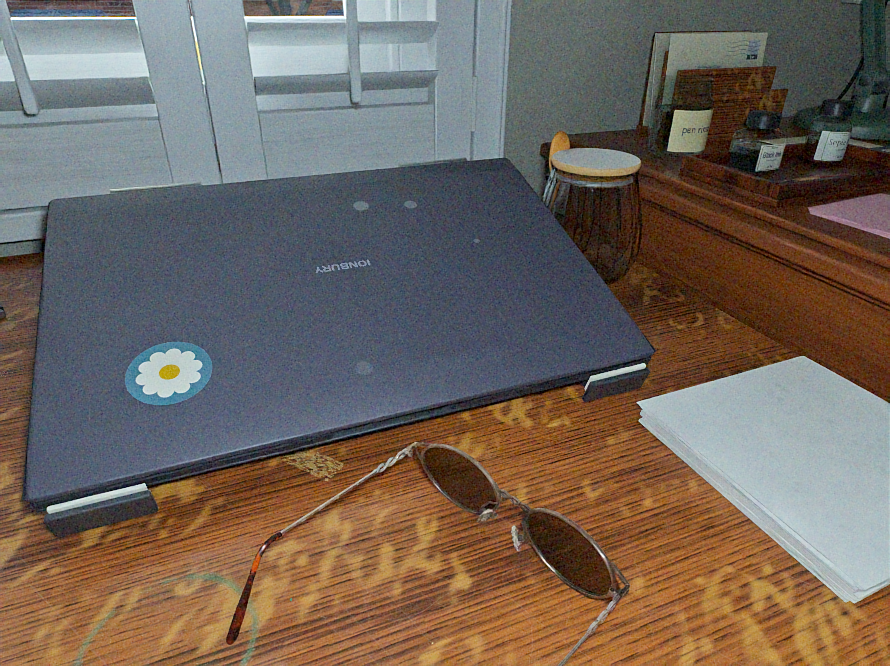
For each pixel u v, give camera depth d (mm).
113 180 632
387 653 251
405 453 319
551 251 459
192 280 389
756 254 543
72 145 604
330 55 731
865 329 461
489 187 508
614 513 319
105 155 619
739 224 520
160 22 582
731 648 253
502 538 304
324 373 351
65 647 252
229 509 320
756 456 339
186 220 428
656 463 354
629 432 379
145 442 308
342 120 692
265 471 346
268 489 333
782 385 401
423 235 452
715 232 565
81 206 425
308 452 360
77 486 289
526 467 350
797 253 472
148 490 303
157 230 417
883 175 564
